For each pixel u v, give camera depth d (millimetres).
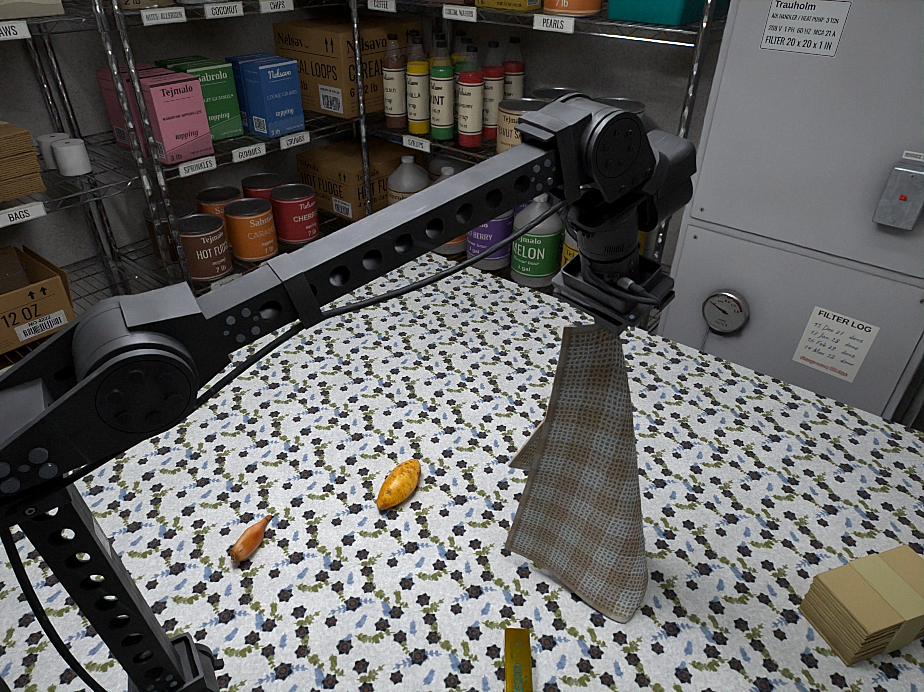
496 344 1452
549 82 2234
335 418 1230
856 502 1066
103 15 1523
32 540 422
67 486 417
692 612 892
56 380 428
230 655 833
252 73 1957
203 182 2476
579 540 861
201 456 1140
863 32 1135
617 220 559
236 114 2043
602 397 744
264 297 424
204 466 1119
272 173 2441
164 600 899
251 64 1949
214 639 851
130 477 1095
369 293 1643
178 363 389
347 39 2138
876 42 1129
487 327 1512
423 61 2144
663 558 967
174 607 890
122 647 510
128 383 378
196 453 1146
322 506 1046
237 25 2353
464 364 1385
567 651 842
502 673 817
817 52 1191
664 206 579
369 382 1327
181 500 1053
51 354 418
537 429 777
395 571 943
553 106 522
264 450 1154
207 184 2493
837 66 1181
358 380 1333
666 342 1466
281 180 2385
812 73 1211
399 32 2310
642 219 592
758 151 1332
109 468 1112
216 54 2331
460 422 1225
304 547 977
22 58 1880
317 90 2291
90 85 2046
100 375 367
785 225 1361
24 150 1576
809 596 871
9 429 381
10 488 368
